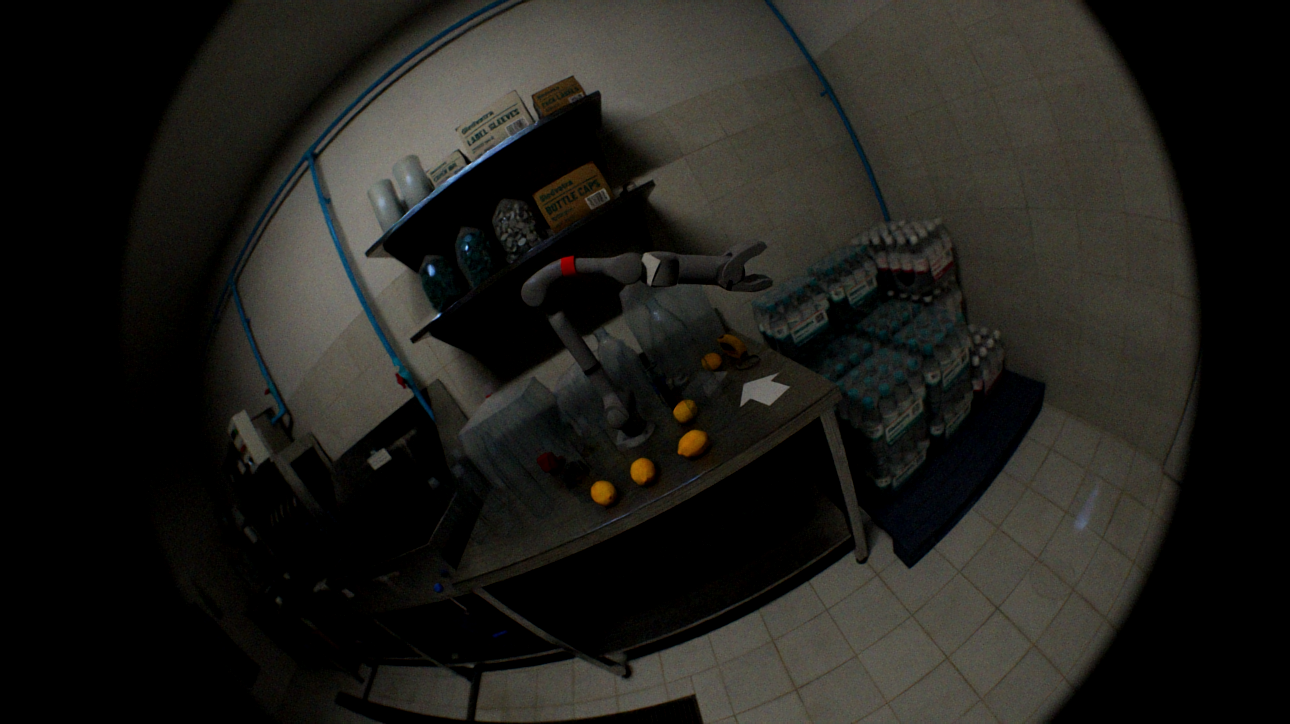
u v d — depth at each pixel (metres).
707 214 1.186
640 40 0.982
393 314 1.074
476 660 0.861
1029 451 0.659
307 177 0.839
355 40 0.635
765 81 1.086
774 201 1.210
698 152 1.127
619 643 0.803
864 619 0.654
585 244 1.145
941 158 0.824
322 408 1.081
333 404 1.090
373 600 0.688
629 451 0.811
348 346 1.058
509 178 1.041
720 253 1.226
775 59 1.065
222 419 0.897
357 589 0.669
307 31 0.365
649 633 0.806
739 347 0.945
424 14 0.761
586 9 0.908
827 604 0.778
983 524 0.626
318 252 0.940
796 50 1.062
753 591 0.799
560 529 0.643
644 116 1.068
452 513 0.829
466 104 0.943
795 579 0.933
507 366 1.197
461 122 0.958
